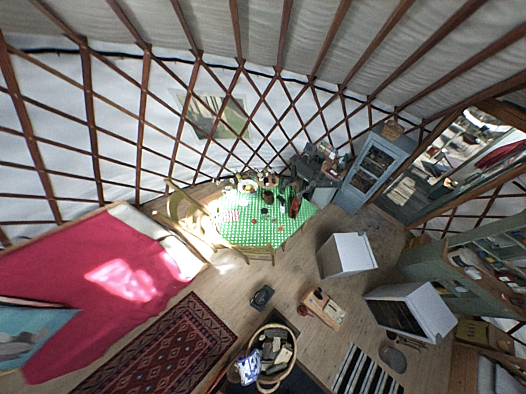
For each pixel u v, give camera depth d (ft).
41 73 3.461
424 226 8.822
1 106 3.422
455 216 7.353
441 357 6.675
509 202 5.844
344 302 6.895
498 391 5.303
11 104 3.484
